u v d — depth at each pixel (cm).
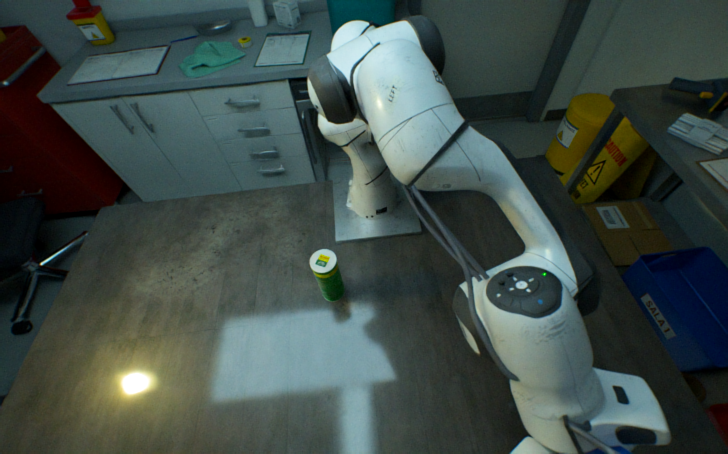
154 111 152.0
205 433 74.7
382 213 104.9
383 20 146.6
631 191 180.6
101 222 114.6
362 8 141.9
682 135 99.3
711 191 88.1
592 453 32.4
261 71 139.9
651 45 168.3
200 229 110.1
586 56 209.6
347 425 74.0
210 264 101.6
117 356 86.4
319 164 184.2
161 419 77.0
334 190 114.5
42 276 192.2
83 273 102.5
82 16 152.9
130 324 91.5
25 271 178.8
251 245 104.9
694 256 137.3
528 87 234.2
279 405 77.2
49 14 167.8
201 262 102.3
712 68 140.7
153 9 169.7
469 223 104.9
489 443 70.4
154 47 157.2
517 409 37.4
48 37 176.3
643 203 167.9
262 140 170.2
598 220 160.5
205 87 144.6
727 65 135.0
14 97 153.3
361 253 100.7
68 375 84.3
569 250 38.7
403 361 81.4
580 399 30.5
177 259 103.5
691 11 147.0
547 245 39.6
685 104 110.1
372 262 98.6
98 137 160.8
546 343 28.6
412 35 45.5
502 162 38.9
